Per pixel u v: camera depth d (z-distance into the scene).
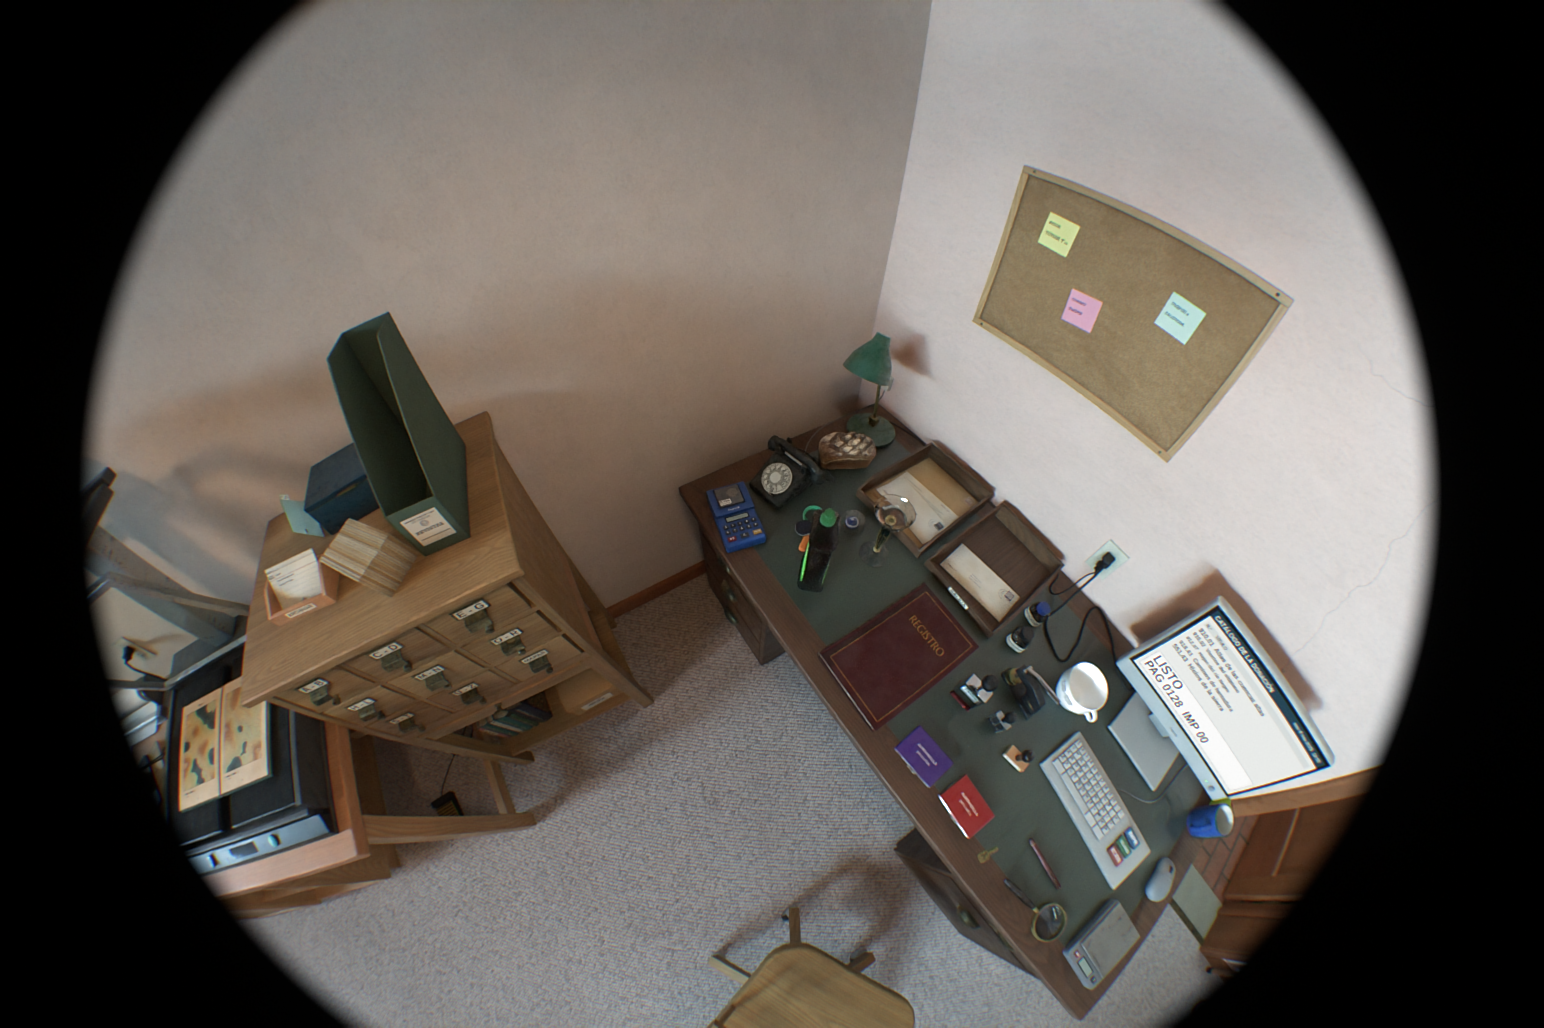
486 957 0.770
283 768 0.413
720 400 1.183
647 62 0.481
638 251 0.746
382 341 0.435
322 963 0.533
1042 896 0.518
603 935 0.901
